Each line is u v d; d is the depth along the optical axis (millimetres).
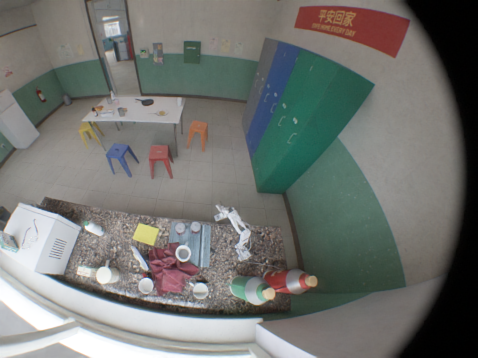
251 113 2531
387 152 630
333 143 1187
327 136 1150
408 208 444
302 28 1405
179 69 3376
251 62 3029
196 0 2094
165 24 2529
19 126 2298
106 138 2806
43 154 2514
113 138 2805
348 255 859
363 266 690
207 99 3971
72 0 1836
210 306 691
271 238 935
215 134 2940
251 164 2452
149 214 1860
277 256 858
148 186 2126
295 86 1212
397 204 531
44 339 244
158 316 565
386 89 565
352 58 808
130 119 1922
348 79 711
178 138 2825
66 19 2177
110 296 691
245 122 2875
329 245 1095
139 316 558
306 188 1572
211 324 548
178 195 2050
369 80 699
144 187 2113
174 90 3862
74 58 3056
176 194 2059
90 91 3935
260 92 2117
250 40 2631
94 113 1942
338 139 1121
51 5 1776
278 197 2060
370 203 754
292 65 1222
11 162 2361
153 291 732
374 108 707
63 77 3483
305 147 1307
